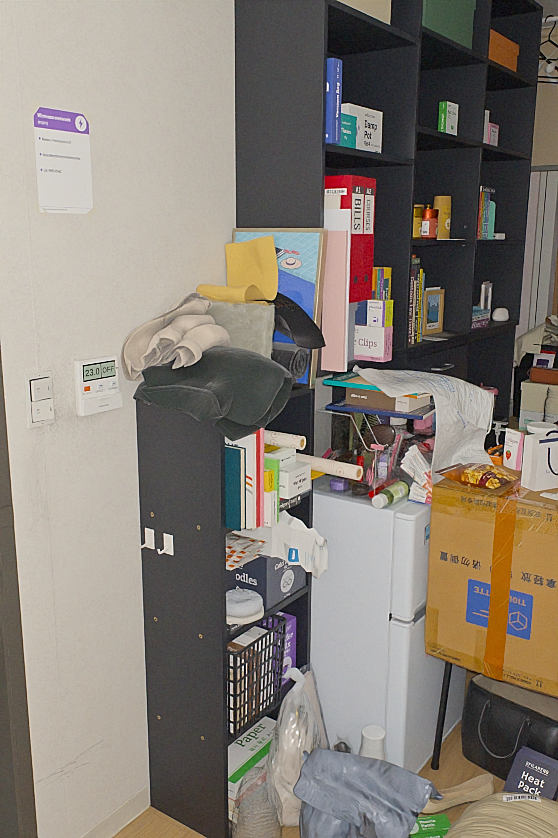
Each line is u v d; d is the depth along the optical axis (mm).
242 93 2093
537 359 3540
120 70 1780
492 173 3350
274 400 1881
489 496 1968
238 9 2052
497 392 3398
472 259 2915
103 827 2079
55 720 1891
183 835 2118
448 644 2112
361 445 2235
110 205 1811
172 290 2018
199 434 1853
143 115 1855
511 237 3354
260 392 1794
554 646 1938
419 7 2311
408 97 2381
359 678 2243
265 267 2097
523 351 3564
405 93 2384
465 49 2601
